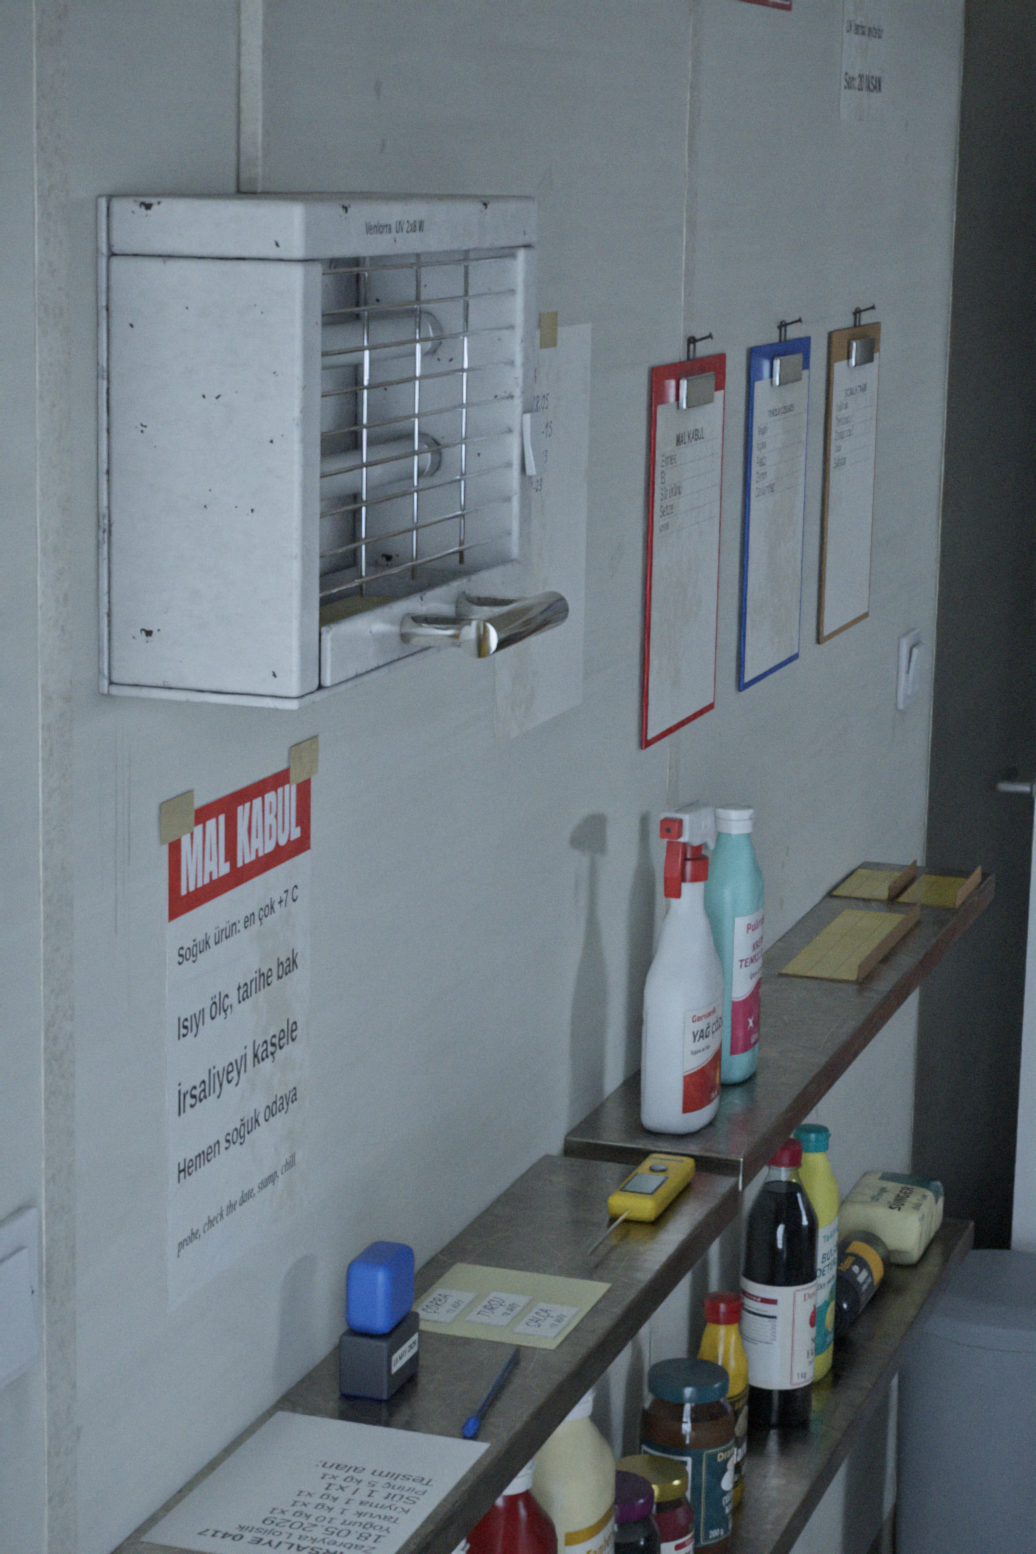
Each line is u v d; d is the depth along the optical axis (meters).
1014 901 4.611
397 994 2.154
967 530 4.018
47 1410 1.685
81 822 1.671
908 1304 3.320
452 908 2.248
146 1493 1.822
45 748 1.620
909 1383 3.756
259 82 1.780
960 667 4.049
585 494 2.463
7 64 1.527
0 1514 1.646
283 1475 1.885
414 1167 2.216
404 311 1.954
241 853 1.874
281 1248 1.990
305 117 1.879
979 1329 3.656
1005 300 4.142
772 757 3.123
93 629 1.665
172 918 1.787
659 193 2.593
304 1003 1.989
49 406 1.593
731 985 2.679
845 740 3.435
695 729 2.837
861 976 3.052
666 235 2.622
